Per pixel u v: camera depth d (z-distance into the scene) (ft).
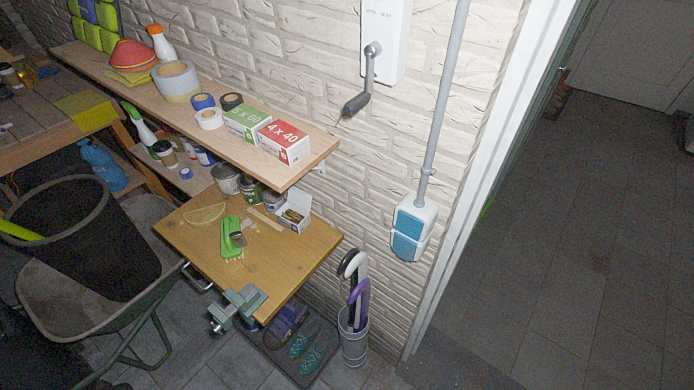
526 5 1.307
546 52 1.568
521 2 1.231
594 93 10.886
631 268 6.339
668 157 8.606
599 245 6.718
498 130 1.775
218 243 3.260
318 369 5.155
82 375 4.449
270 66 2.401
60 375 3.963
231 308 2.632
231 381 5.065
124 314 4.165
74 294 4.787
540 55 1.592
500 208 7.450
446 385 4.974
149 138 3.891
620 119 9.845
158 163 4.124
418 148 2.003
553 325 5.598
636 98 10.252
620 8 9.221
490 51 1.406
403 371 5.117
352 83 2.004
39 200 3.977
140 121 3.776
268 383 5.039
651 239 6.804
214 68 2.916
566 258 6.514
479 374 5.079
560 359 5.222
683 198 7.590
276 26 2.118
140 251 4.506
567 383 4.984
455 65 1.459
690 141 8.524
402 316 3.725
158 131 4.541
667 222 7.108
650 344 5.360
